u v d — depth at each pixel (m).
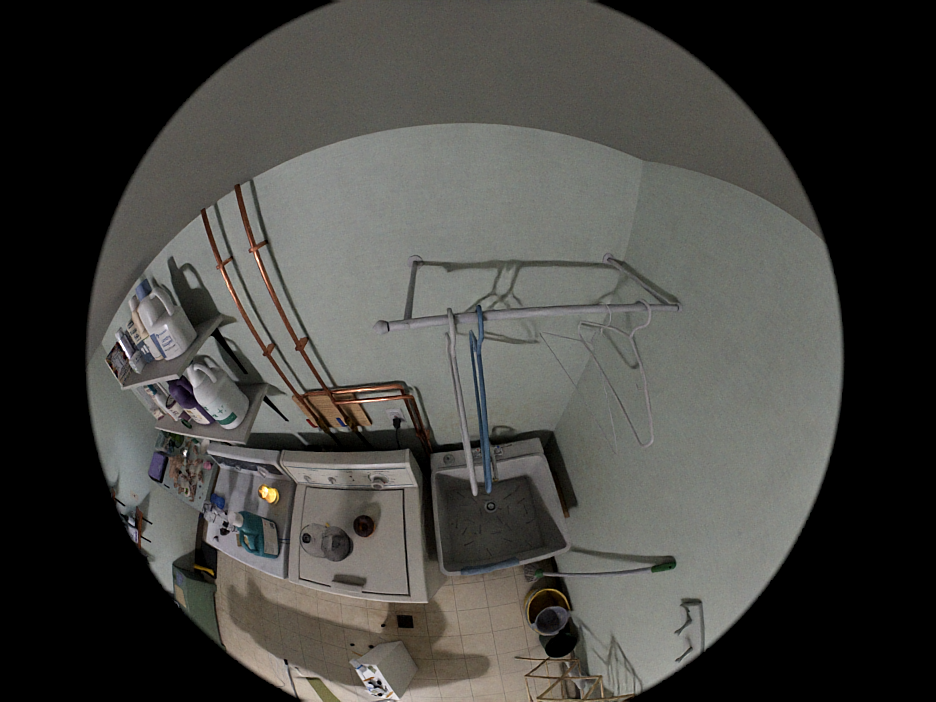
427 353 0.758
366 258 0.515
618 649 0.281
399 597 0.582
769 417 0.161
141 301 0.197
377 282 0.565
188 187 0.104
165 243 0.231
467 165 0.397
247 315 0.537
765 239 0.127
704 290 0.324
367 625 0.840
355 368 0.761
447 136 0.345
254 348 0.625
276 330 0.600
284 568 0.574
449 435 1.158
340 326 0.637
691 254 0.336
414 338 0.709
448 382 0.870
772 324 0.157
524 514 1.158
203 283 0.410
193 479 0.732
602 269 0.609
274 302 0.486
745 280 0.207
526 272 0.600
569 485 1.089
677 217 0.339
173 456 0.782
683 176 0.266
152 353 0.315
